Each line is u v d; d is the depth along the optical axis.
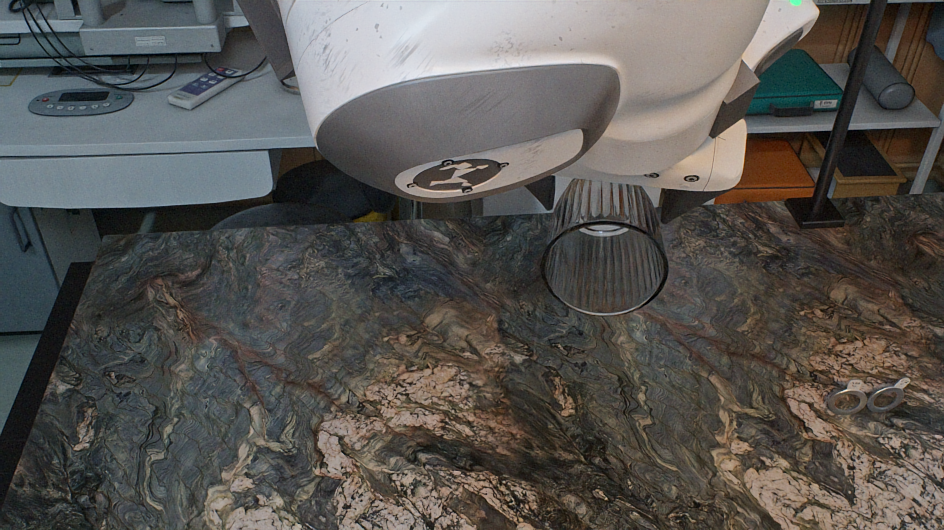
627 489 0.843
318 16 0.298
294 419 0.909
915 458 0.874
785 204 1.217
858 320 1.035
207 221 2.627
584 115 0.299
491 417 0.913
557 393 0.940
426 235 1.161
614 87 0.303
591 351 0.991
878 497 0.837
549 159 0.325
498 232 1.167
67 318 1.033
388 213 2.666
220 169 1.783
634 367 0.971
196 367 0.967
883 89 2.283
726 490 0.842
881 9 1.012
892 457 0.875
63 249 2.169
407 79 0.282
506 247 1.141
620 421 0.910
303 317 1.032
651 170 0.408
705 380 0.957
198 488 0.840
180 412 0.915
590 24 0.275
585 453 0.877
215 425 0.902
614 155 0.389
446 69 0.282
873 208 1.217
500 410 0.920
